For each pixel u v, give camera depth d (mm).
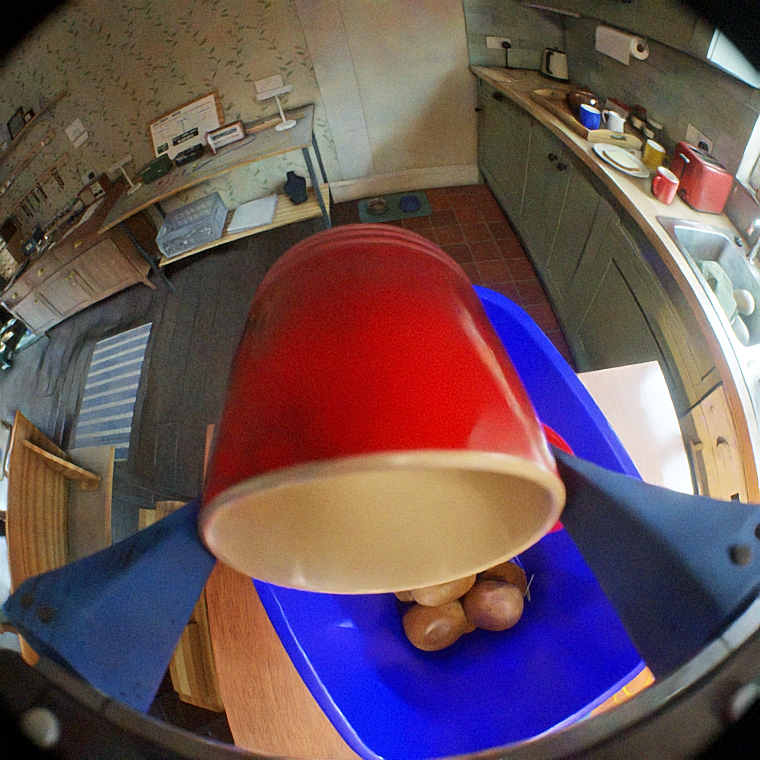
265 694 438
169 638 50
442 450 51
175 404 1677
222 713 773
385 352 64
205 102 1281
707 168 473
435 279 90
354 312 73
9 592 1204
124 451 1600
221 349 1776
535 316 1589
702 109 447
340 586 108
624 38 450
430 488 131
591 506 62
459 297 88
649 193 669
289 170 1900
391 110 1594
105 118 1124
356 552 118
